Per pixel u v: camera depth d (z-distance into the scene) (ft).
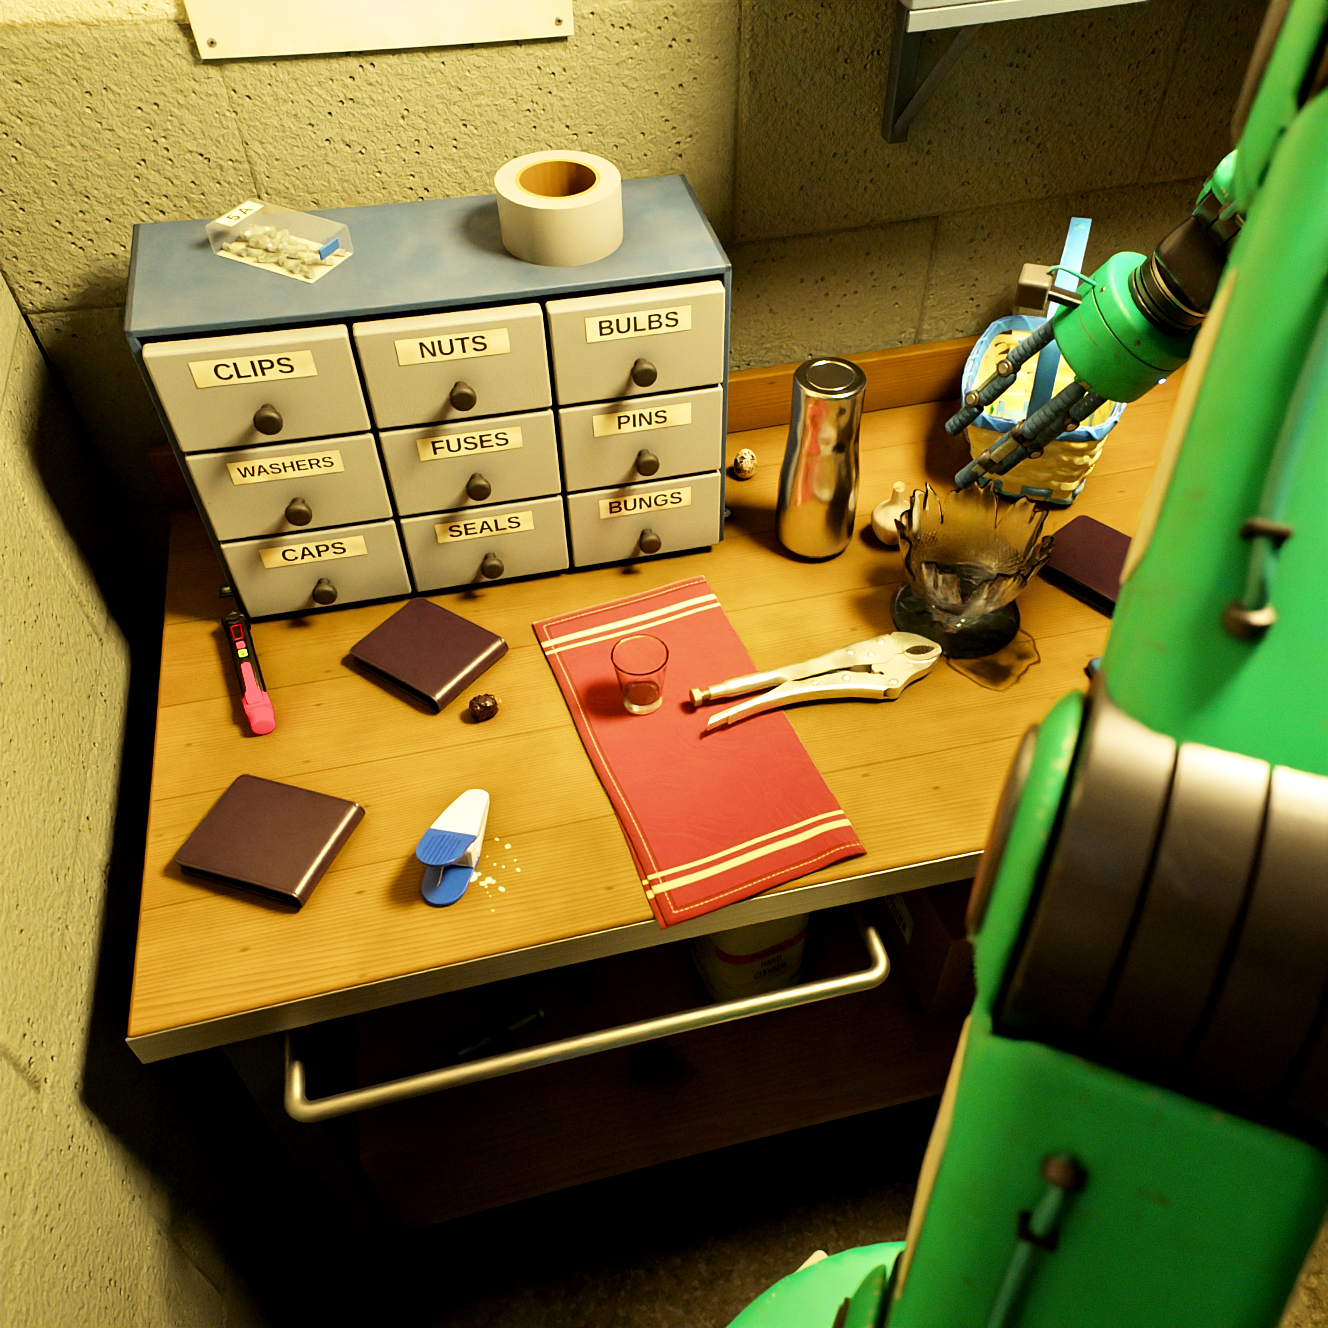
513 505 3.597
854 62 3.625
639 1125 4.967
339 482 3.392
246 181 3.460
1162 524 1.179
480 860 3.112
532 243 3.215
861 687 3.447
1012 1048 1.194
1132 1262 1.213
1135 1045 1.130
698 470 3.667
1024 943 1.153
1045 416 3.196
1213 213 2.771
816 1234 5.315
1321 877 1.049
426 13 3.244
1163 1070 1.144
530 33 3.335
